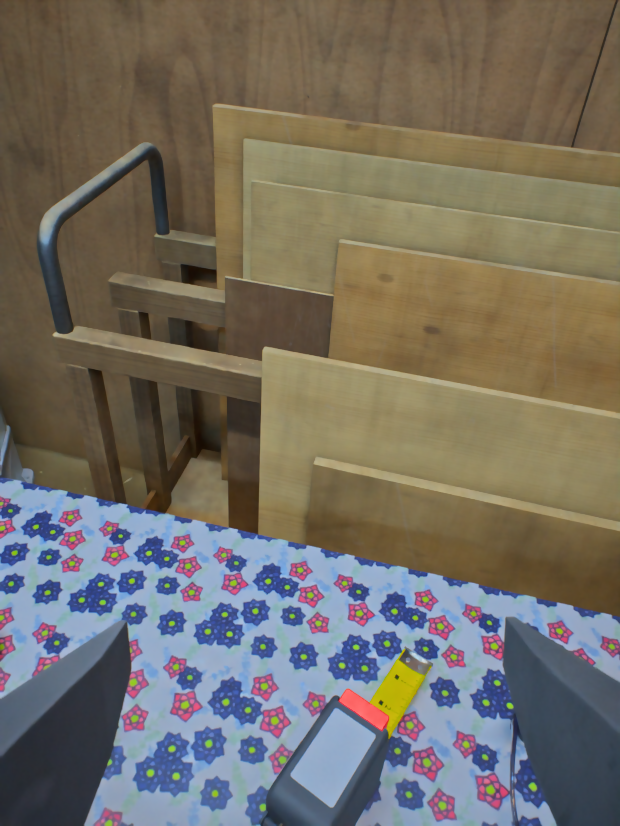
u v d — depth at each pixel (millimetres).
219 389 954
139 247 1344
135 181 1255
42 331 1558
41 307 1512
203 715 505
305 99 1084
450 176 1010
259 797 464
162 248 1245
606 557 910
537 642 108
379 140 1018
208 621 566
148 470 1377
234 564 612
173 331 1362
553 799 100
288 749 489
